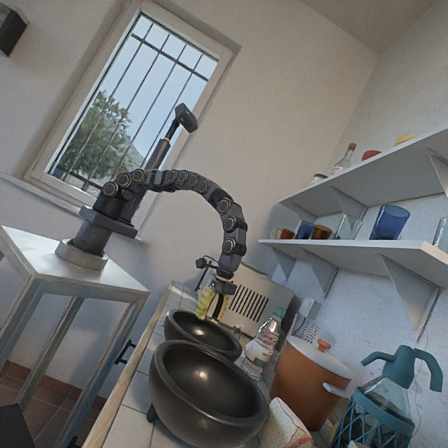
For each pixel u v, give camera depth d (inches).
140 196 39.57
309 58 66.92
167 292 45.50
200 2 62.58
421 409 20.33
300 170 66.49
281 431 14.79
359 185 35.44
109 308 59.26
